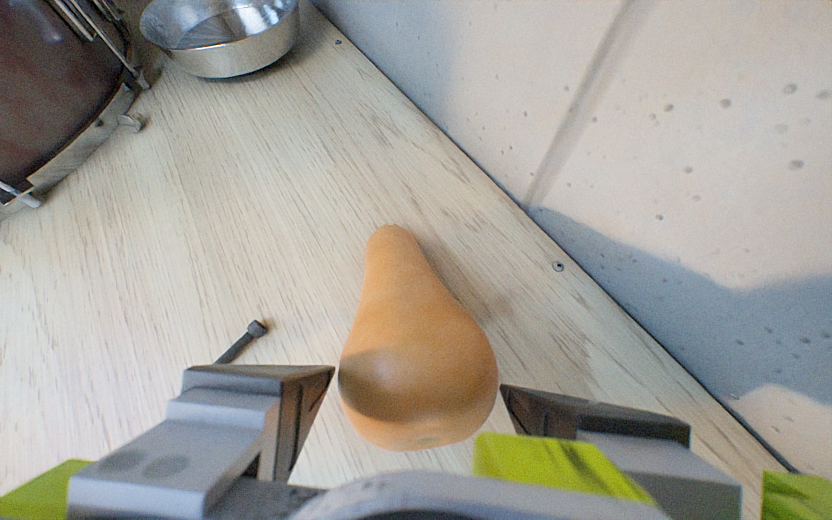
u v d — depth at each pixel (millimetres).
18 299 201
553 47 137
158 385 170
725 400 150
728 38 90
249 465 67
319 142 251
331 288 190
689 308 142
